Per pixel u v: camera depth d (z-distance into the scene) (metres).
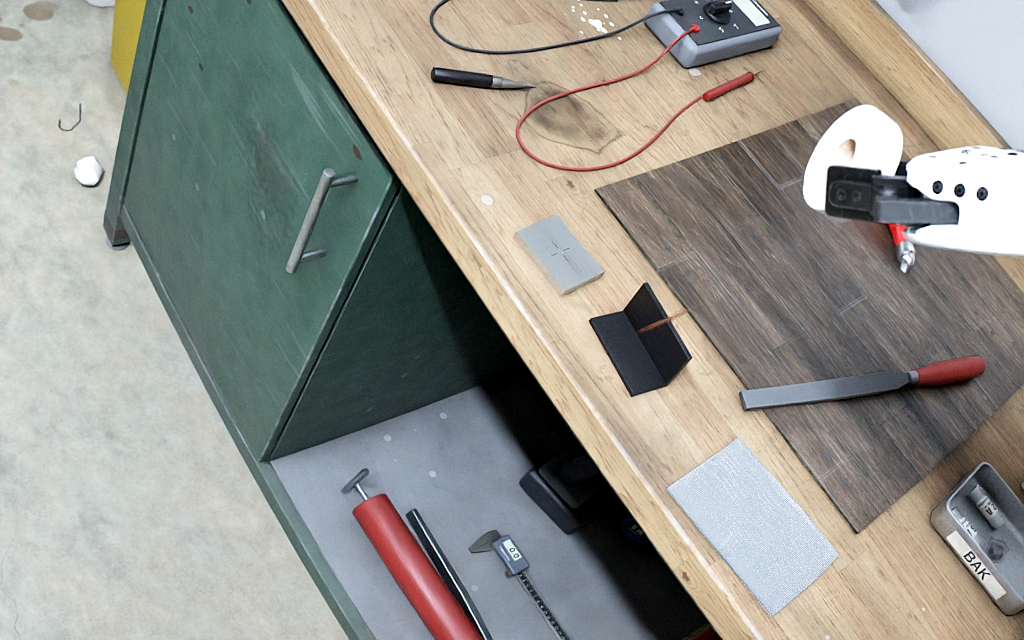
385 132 1.053
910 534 0.826
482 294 0.960
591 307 0.940
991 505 0.847
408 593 1.370
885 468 0.875
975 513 0.854
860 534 0.816
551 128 1.102
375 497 1.453
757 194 1.113
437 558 1.446
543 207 1.016
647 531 0.814
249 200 1.389
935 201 0.568
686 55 1.232
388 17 1.154
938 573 0.796
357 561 1.423
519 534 1.527
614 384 0.882
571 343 0.904
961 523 0.826
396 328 1.385
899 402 0.942
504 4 1.232
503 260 0.953
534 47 1.191
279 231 1.334
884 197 0.592
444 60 1.130
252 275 1.414
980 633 0.748
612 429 0.846
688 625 1.461
